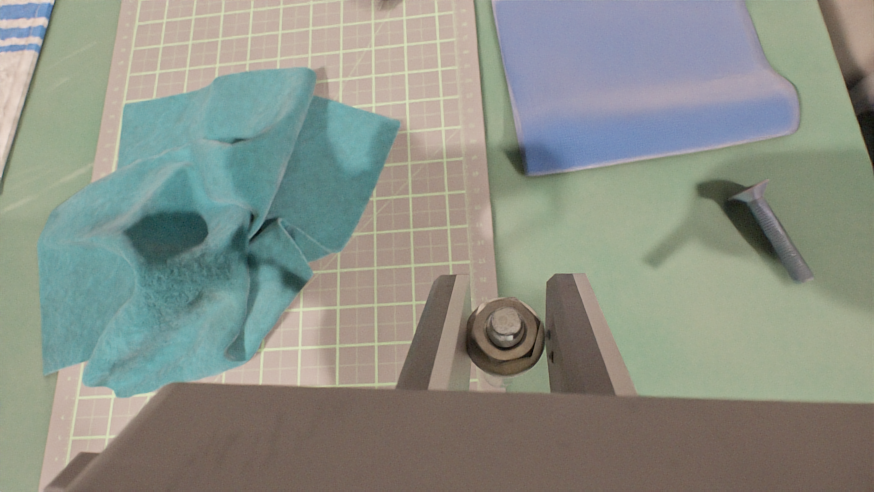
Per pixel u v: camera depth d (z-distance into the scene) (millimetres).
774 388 281
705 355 290
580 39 353
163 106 377
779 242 292
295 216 338
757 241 305
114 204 337
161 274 290
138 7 411
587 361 77
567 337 86
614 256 312
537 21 362
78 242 323
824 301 291
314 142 352
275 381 309
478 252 319
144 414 56
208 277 301
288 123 331
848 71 1036
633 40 348
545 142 323
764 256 302
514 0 370
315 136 354
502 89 355
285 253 320
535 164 326
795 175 314
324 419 53
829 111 323
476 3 379
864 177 309
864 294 289
